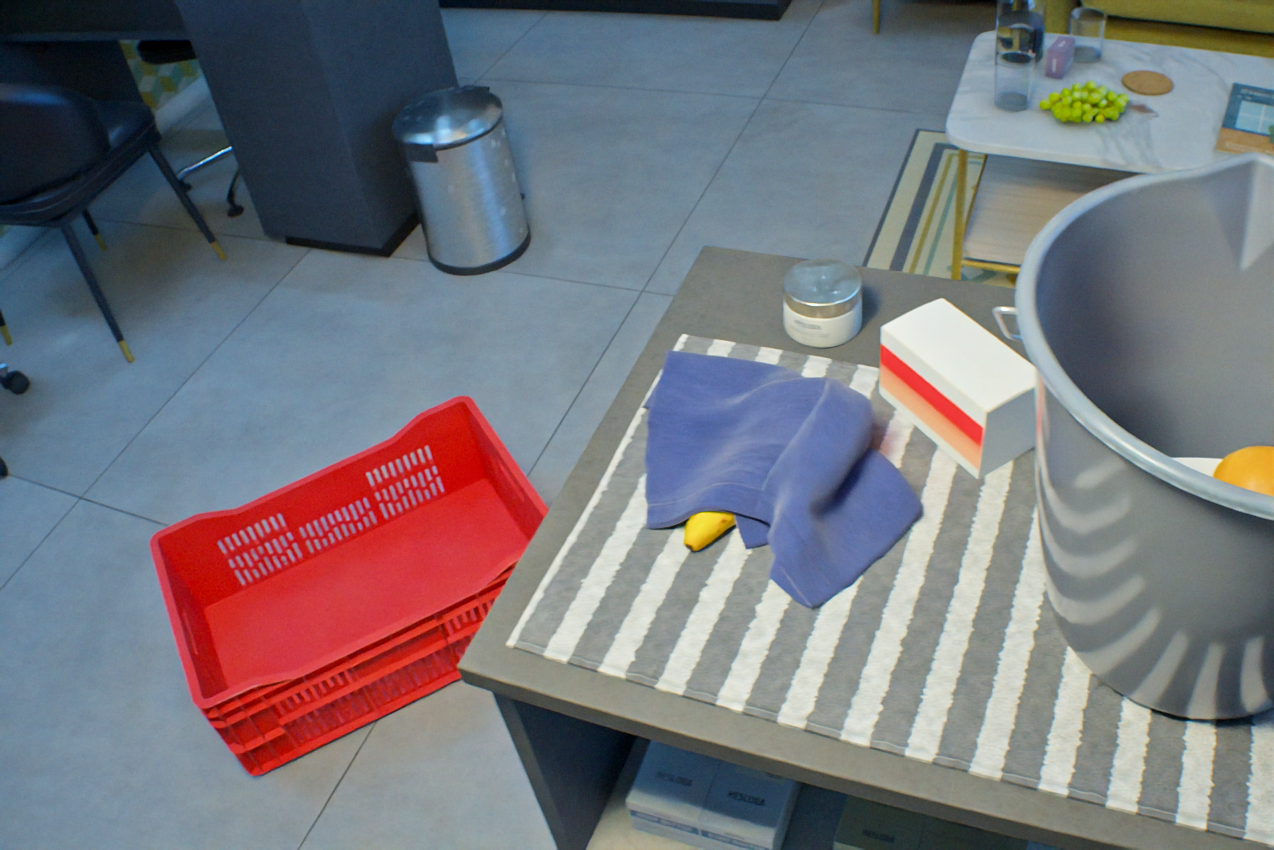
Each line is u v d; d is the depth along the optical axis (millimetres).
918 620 793
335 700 1671
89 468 2280
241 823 1623
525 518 1873
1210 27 2466
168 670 1858
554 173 2879
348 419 2278
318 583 1940
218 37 2352
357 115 2442
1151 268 723
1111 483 570
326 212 2611
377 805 1621
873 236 2484
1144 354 764
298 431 2272
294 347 2486
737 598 831
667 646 808
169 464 2253
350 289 2622
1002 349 878
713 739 751
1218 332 748
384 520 2016
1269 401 755
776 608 819
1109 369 764
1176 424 797
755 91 3065
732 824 1009
